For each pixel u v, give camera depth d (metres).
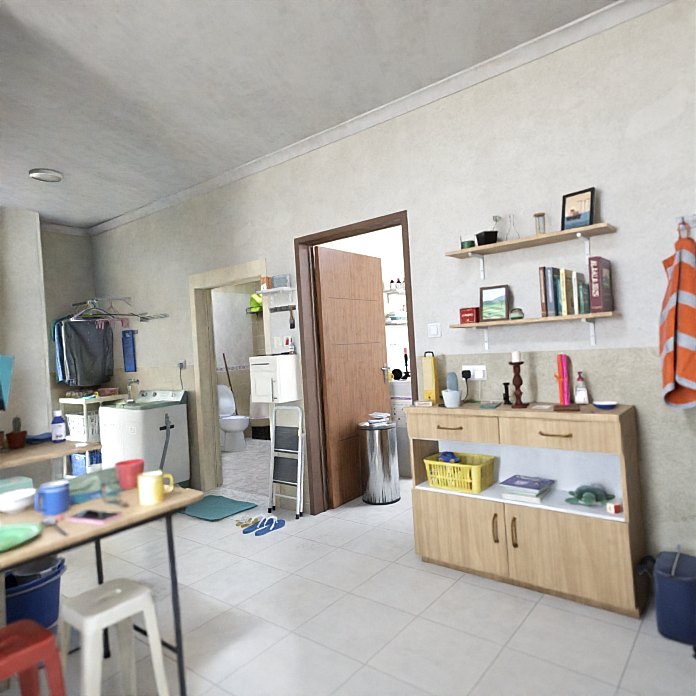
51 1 2.119
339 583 2.643
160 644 1.730
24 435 2.359
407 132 3.113
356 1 2.202
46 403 2.695
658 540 2.363
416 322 3.120
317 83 2.840
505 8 2.317
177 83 2.765
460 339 2.939
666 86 2.284
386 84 2.897
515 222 2.715
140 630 1.945
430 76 2.844
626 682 1.813
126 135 3.365
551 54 2.578
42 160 3.715
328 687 1.860
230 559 3.038
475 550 2.570
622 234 2.404
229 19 2.270
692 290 2.128
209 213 4.380
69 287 5.527
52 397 5.344
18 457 2.120
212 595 2.608
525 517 2.404
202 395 4.571
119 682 1.979
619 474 2.431
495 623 2.202
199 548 3.243
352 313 4.134
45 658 1.465
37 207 4.806
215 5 2.178
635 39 2.353
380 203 3.257
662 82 2.292
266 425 6.970
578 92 2.505
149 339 5.064
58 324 5.248
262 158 3.843
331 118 3.276
